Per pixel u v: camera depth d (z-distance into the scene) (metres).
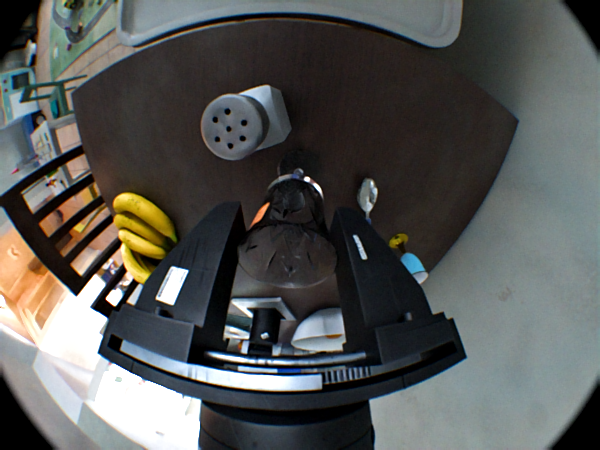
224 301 0.069
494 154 0.154
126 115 0.140
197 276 0.060
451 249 0.294
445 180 0.192
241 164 0.195
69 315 0.920
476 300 0.200
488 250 0.198
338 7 0.088
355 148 0.179
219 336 0.058
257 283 0.360
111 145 0.162
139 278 0.274
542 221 0.098
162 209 0.241
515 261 0.139
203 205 0.234
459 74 0.106
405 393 0.277
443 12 0.070
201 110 0.152
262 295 0.397
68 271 0.226
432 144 0.165
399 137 0.166
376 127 0.162
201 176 0.204
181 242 0.071
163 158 0.185
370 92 0.140
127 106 0.133
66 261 0.223
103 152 0.167
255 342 0.347
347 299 0.073
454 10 0.058
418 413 0.199
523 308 0.103
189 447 0.589
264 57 0.122
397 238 0.256
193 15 0.083
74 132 0.636
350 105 0.150
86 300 1.350
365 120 0.159
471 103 0.122
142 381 1.231
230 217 0.087
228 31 0.101
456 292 0.255
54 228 1.329
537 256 0.101
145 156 0.181
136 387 1.071
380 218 0.238
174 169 0.197
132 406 0.807
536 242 0.106
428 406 0.188
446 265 0.301
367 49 0.112
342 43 0.111
